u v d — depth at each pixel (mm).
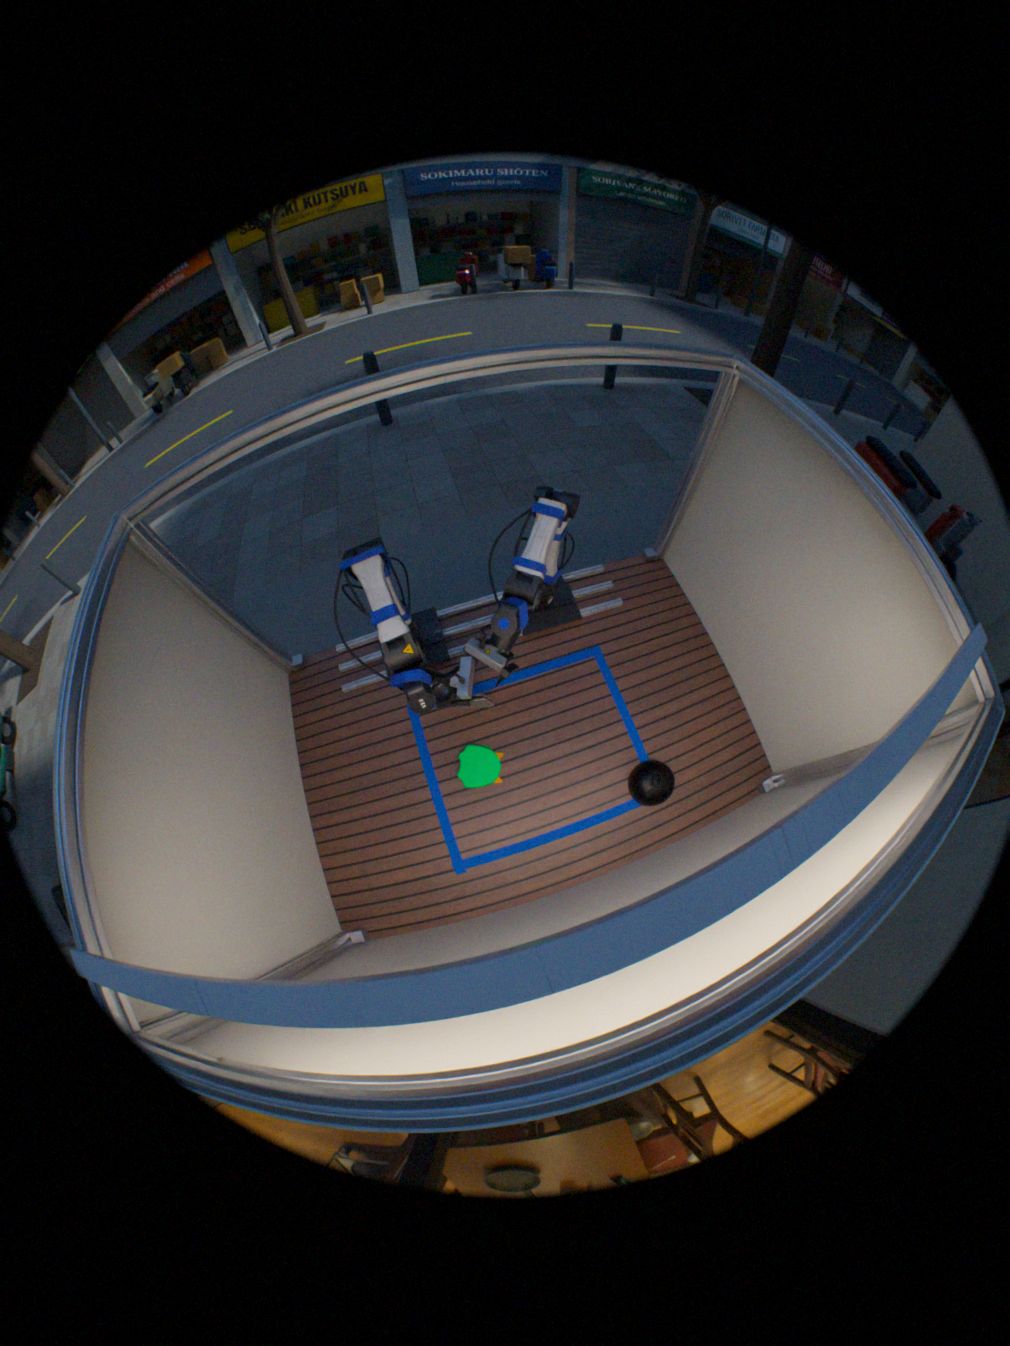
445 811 971
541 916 705
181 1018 214
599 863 907
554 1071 157
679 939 175
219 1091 109
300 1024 151
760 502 722
